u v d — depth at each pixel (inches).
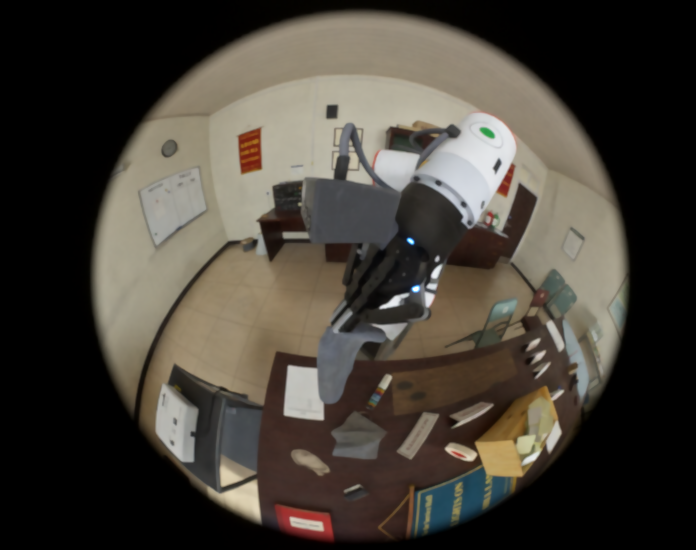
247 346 46.43
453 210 3.84
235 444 12.05
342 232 2.93
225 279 72.18
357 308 5.89
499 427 8.74
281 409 14.78
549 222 58.15
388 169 8.00
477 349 23.41
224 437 12.09
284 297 67.83
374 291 5.43
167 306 40.36
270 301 65.01
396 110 48.55
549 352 17.46
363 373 20.93
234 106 31.05
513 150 2.69
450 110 42.11
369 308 5.93
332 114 48.66
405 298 4.89
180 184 36.68
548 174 41.26
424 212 4.05
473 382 18.29
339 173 3.38
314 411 15.52
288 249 99.63
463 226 4.37
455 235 4.24
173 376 9.20
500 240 79.72
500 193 71.98
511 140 2.39
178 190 36.95
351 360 11.09
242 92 23.29
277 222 89.55
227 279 72.39
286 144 60.78
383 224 3.19
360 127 57.18
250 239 95.99
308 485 5.61
